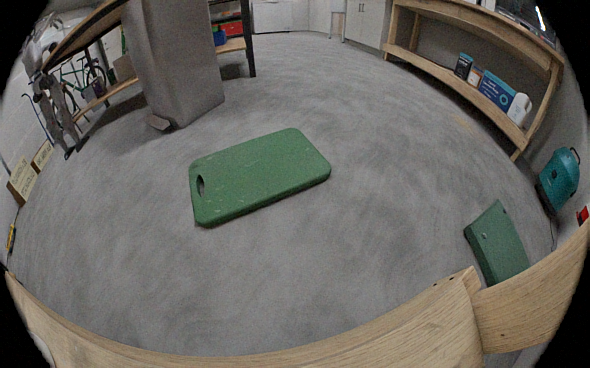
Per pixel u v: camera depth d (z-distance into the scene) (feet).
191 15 1.436
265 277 1.140
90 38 1.762
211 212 1.360
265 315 0.974
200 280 1.099
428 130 2.301
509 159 2.017
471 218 1.321
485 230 1.066
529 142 1.729
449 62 3.939
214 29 9.454
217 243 1.290
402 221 1.377
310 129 2.186
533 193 1.407
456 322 0.330
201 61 2.002
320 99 2.737
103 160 2.023
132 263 1.103
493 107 2.114
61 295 0.575
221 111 2.567
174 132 2.287
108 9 1.030
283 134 1.973
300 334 0.893
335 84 3.208
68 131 1.922
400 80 3.819
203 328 0.879
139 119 2.765
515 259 0.774
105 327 0.645
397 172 1.733
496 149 2.181
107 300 0.822
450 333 0.311
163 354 0.449
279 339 0.871
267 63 4.307
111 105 4.046
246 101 2.739
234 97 2.876
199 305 0.981
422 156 1.904
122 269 1.048
